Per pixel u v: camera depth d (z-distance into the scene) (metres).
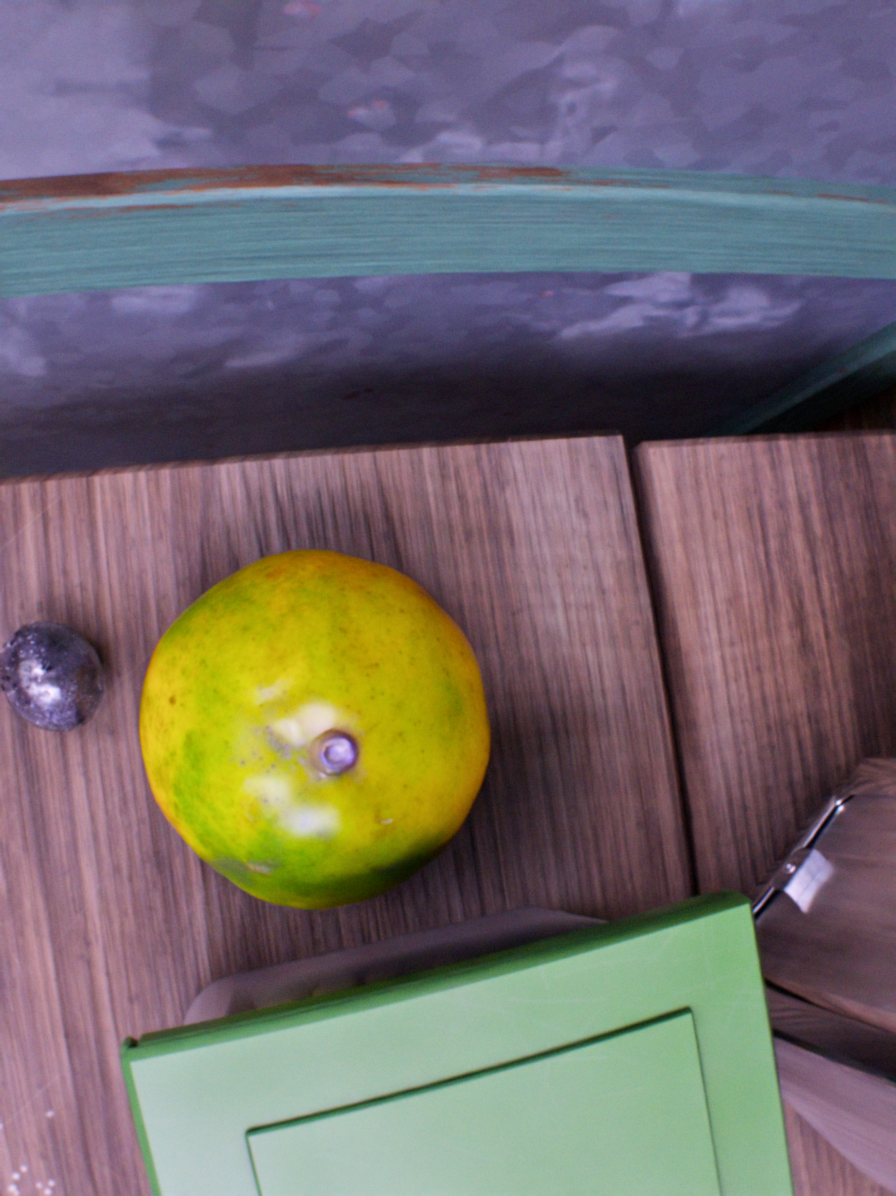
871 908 0.243
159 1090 0.169
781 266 0.320
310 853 0.211
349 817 0.210
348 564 0.231
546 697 0.290
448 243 0.278
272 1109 0.173
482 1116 0.180
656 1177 0.186
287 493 0.279
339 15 0.185
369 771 0.212
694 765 0.299
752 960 0.198
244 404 0.414
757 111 0.238
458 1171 0.177
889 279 0.361
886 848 0.257
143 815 0.259
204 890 0.261
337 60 0.200
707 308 0.374
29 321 0.301
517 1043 0.185
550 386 0.449
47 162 0.218
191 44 0.187
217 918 0.260
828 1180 0.292
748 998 0.197
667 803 0.294
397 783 0.214
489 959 0.193
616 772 0.292
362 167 0.243
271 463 0.279
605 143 0.248
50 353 0.328
